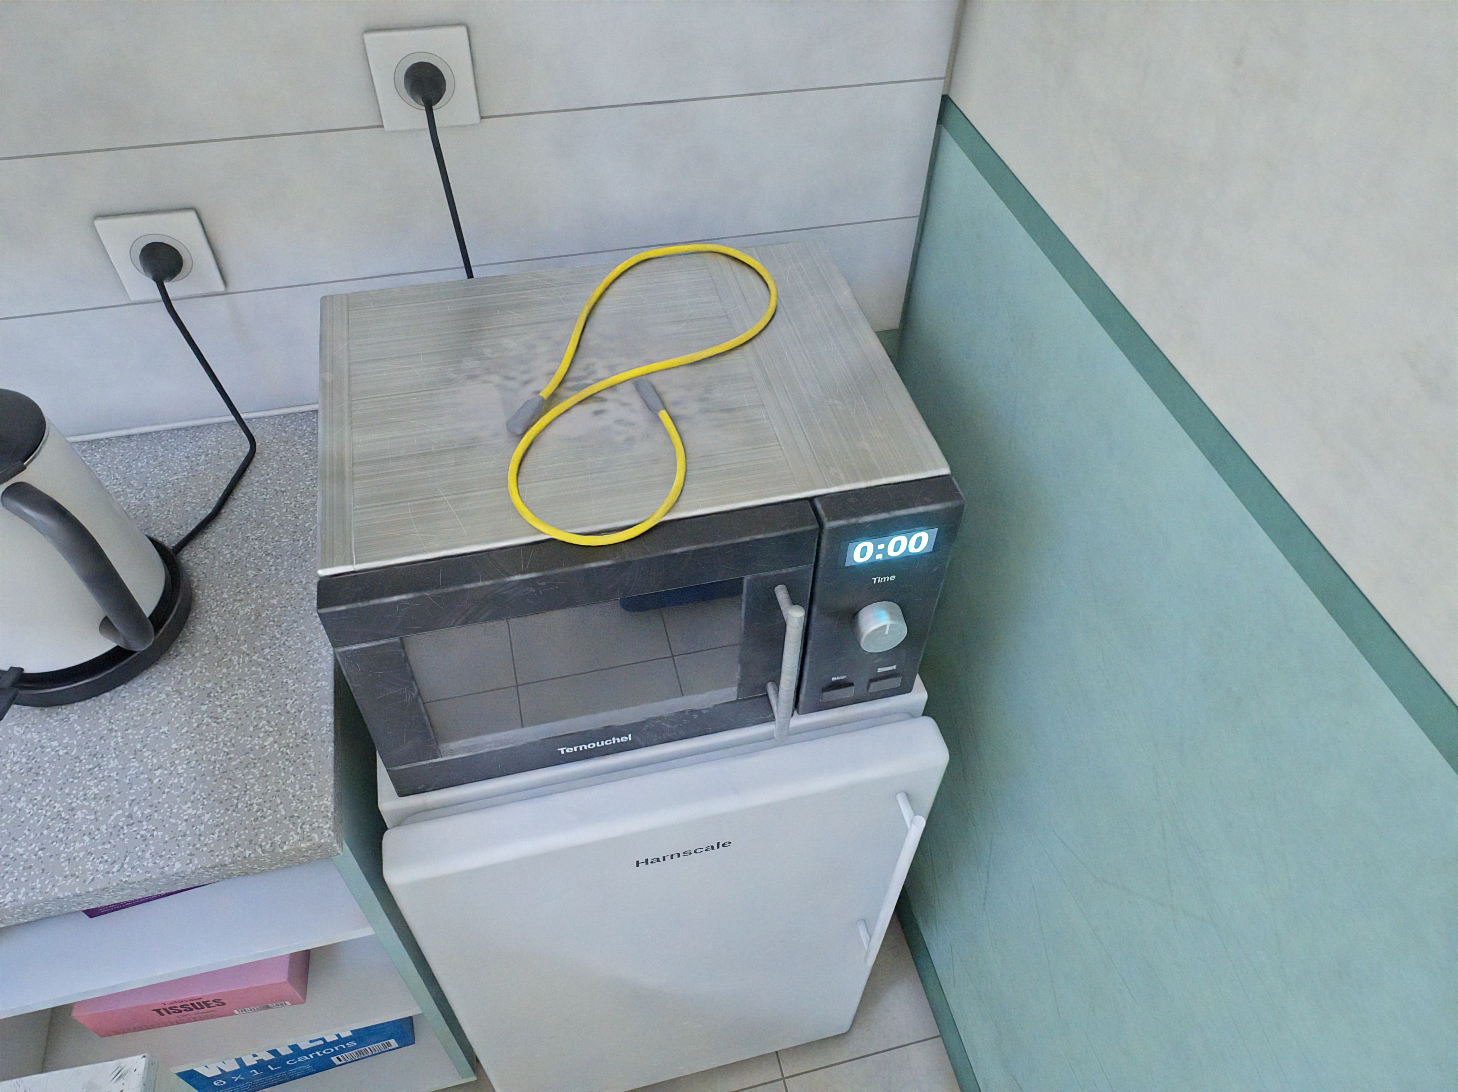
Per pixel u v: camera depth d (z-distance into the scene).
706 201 1.049
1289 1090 0.766
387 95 0.887
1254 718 0.734
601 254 1.064
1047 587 1.002
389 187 0.957
